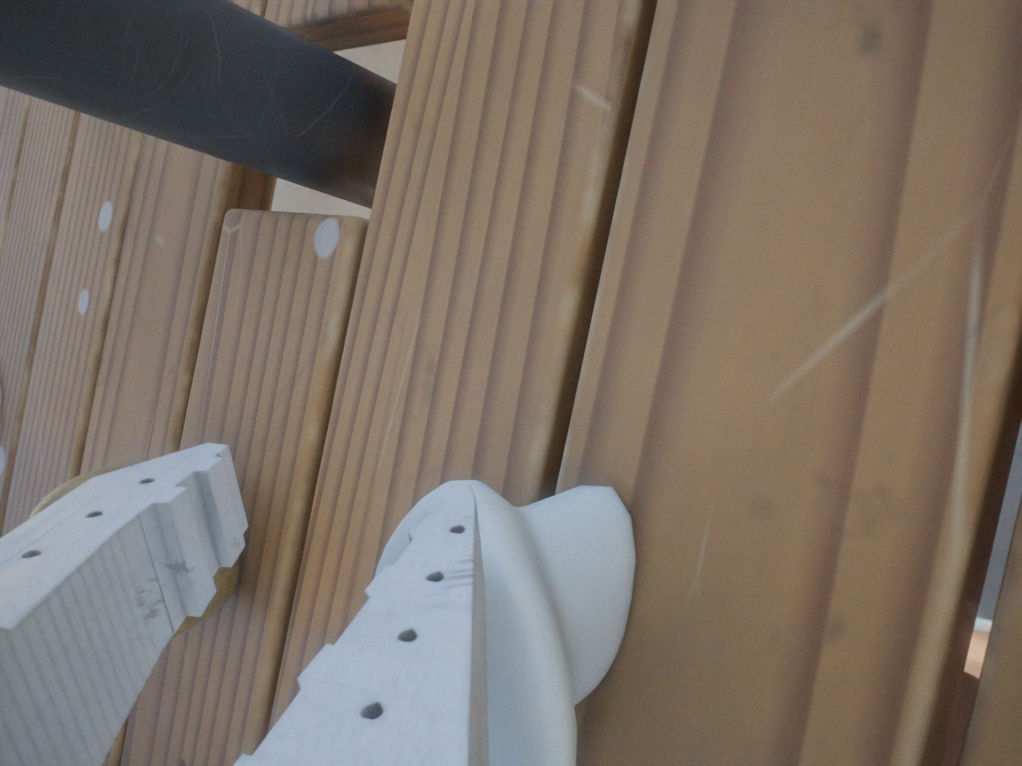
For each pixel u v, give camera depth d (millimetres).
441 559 88
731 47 135
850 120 120
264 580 208
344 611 185
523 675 103
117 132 311
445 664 71
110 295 301
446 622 77
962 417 105
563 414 155
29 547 94
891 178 115
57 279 336
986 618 673
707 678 125
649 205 142
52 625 83
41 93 172
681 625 129
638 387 139
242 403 225
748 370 126
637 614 134
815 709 113
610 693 136
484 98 174
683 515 131
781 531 120
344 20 219
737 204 131
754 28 132
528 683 102
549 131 160
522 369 157
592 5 156
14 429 352
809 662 115
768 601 120
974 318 106
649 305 140
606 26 153
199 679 224
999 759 98
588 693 136
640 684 132
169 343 260
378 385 186
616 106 152
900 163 114
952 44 111
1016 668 98
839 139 120
